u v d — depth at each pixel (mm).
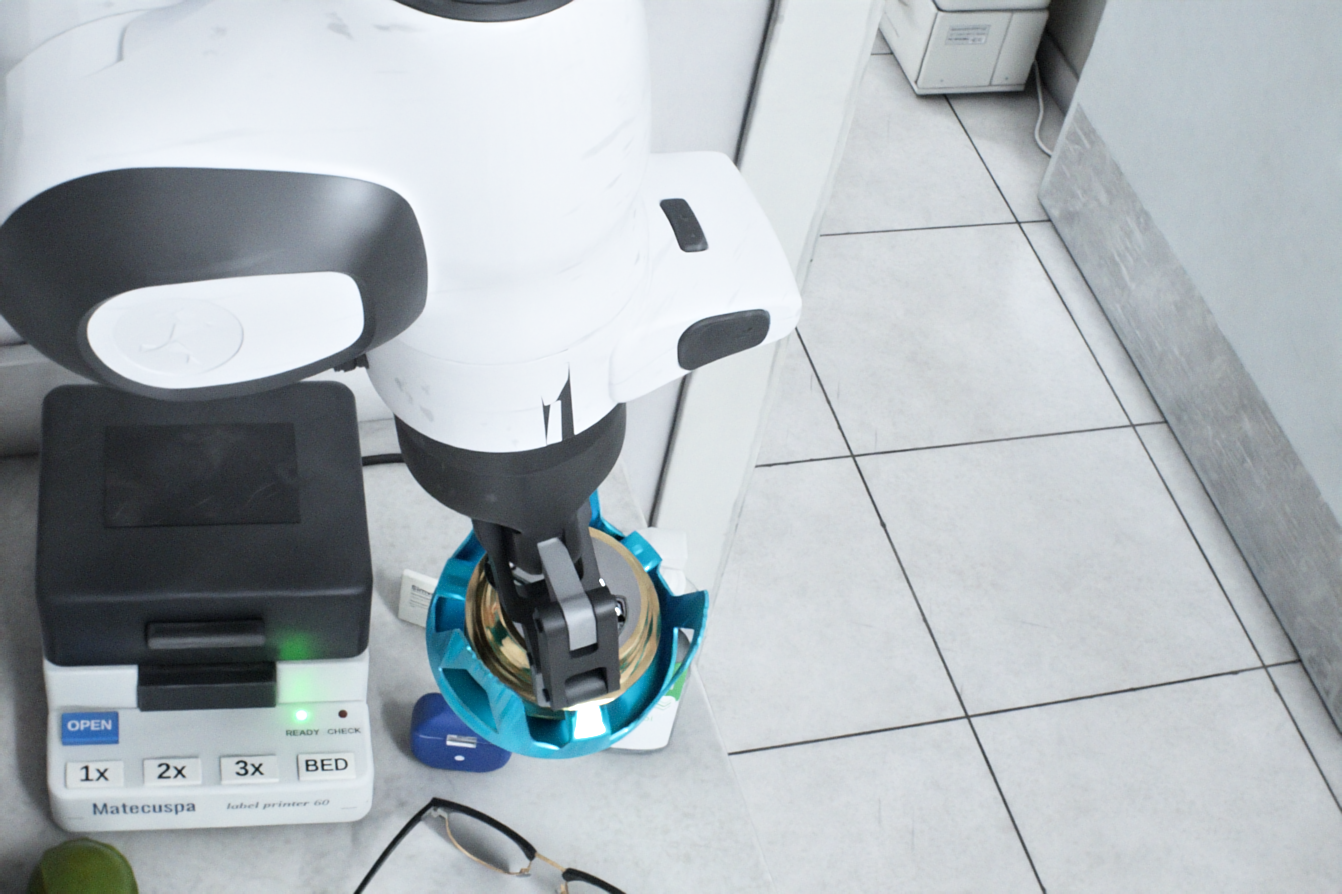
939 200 2974
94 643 1010
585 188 517
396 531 1222
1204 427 2631
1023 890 2185
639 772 1133
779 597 2414
